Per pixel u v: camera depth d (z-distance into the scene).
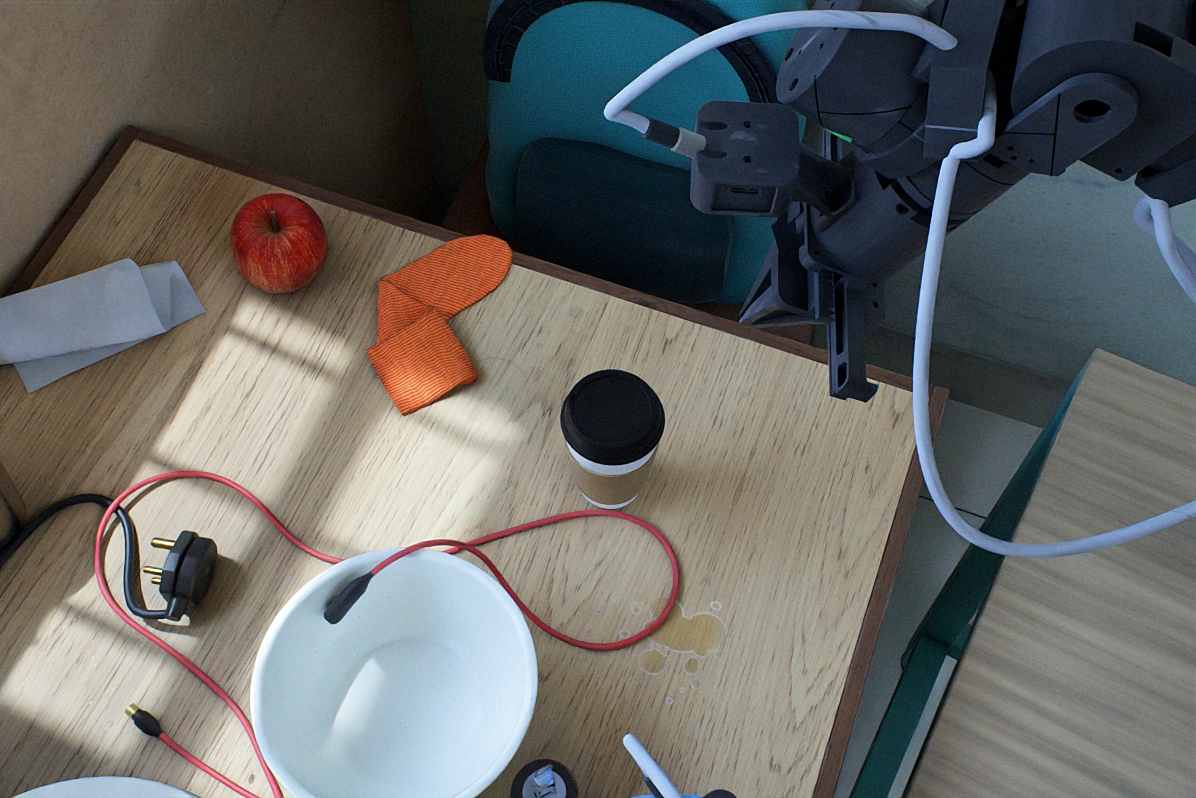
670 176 1.225
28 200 1.032
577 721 0.871
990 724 0.929
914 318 1.745
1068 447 1.031
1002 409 1.824
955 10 0.565
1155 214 0.580
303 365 0.996
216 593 0.911
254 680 0.798
